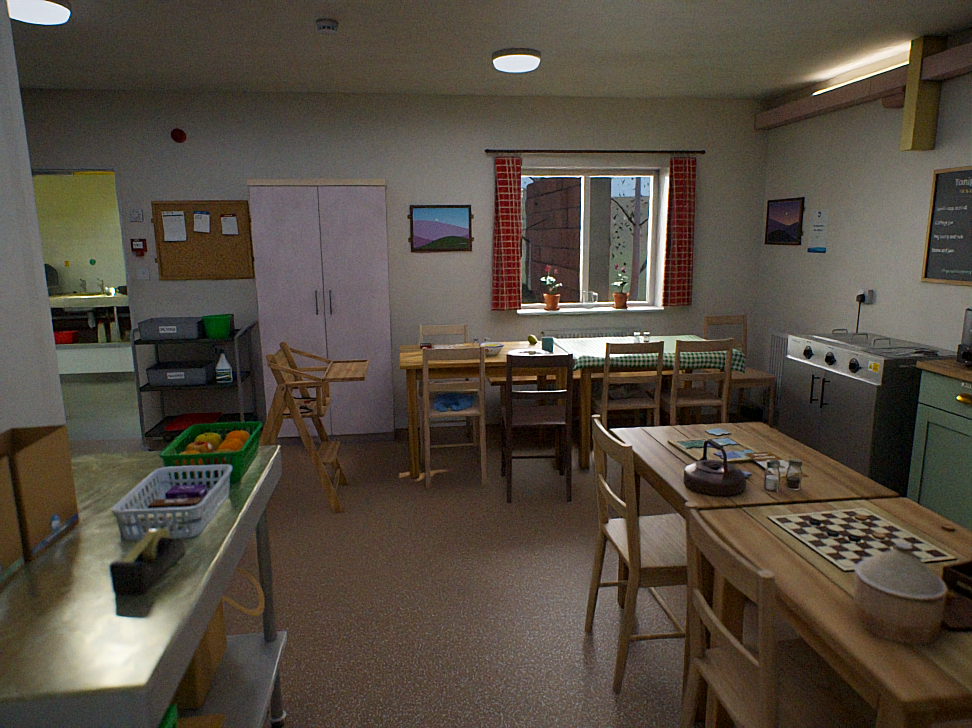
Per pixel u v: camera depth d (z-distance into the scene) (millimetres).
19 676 935
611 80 4407
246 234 4807
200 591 1172
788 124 4905
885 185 3951
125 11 2961
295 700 2185
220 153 4691
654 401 4121
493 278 4977
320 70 4059
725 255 5311
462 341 5174
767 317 5277
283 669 2341
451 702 2168
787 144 4926
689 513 1588
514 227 4938
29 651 992
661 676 2284
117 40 3397
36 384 1748
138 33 3284
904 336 3843
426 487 3984
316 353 4673
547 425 3729
